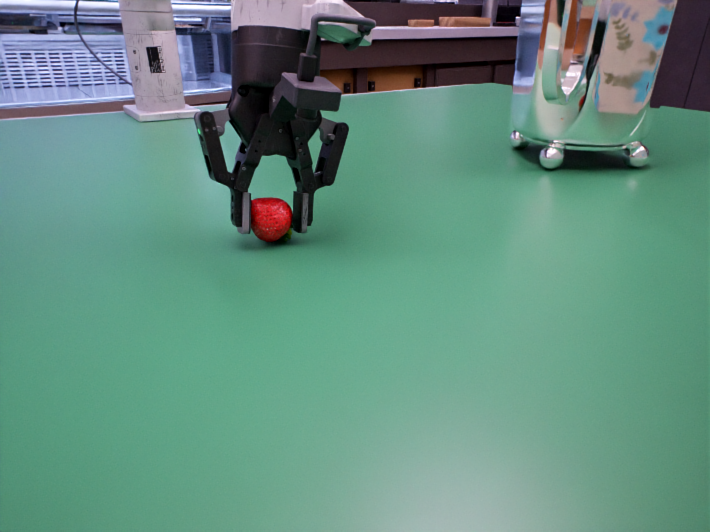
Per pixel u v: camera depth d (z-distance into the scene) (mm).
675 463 272
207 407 302
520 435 286
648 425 296
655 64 689
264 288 431
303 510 242
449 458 271
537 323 389
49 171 719
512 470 265
